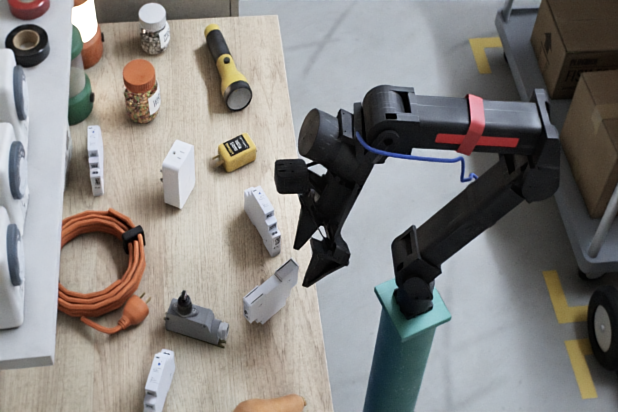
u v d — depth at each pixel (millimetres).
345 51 3066
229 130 1583
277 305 1360
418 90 2979
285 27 3117
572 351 2433
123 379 1291
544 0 2795
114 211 1419
